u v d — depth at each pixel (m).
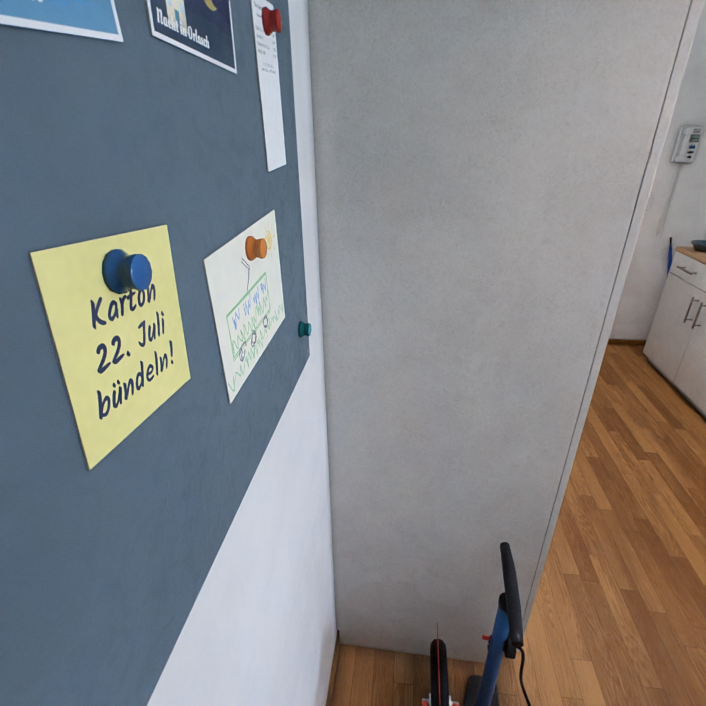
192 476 0.371
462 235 0.846
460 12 0.692
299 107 0.695
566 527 1.950
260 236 0.505
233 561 0.508
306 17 0.710
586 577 1.733
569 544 1.871
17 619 0.204
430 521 1.200
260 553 0.608
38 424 0.211
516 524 1.164
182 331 0.339
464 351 0.956
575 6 0.670
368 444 1.107
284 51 0.565
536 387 0.973
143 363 0.291
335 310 0.952
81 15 0.223
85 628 0.250
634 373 3.146
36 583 0.214
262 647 0.640
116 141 0.256
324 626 1.225
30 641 0.212
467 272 0.877
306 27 0.714
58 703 0.232
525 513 1.142
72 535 0.236
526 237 0.832
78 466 0.238
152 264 0.295
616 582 1.713
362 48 0.730
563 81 0.715
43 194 0.207
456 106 0.750
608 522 1.972
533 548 1.195
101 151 0.244
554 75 0.713
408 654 1.488
